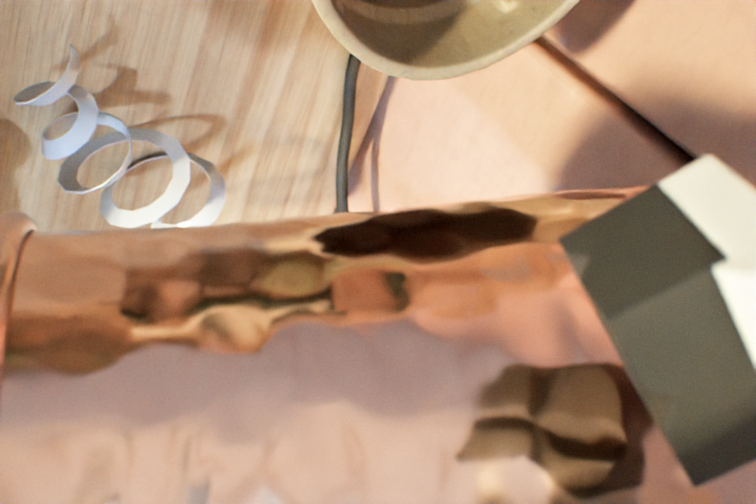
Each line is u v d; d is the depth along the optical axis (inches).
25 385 2.89
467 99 11.82
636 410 3.22
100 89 10.17
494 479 3.03
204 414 2.95
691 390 2.54
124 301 3.23
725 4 8.88
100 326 3.12
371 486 2.93
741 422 2.60
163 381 3.01
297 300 3.35
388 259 3.62
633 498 3.08
